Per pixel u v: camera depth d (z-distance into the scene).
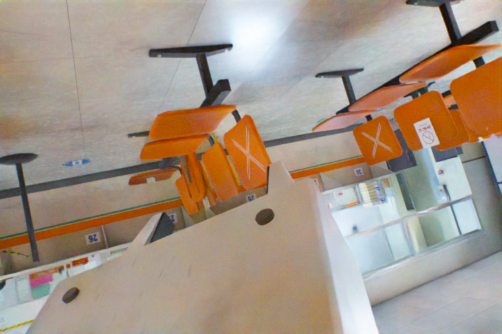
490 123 2.503
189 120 2.090
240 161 2.349
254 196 5.656
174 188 5.258
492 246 7.844
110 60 2.132
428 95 2.821
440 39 3.292
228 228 0.123
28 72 2.027
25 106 2.427
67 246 4.639
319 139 6.289
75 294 0.134
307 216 0.107
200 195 3.055
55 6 1.568
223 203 5.462
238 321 0.087
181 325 0.096
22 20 1.599
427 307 5.840
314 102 4.314
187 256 0.121
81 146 3.612
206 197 3.174
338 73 3.399
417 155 10.684
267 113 4.243
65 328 0.121
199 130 2.321
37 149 3.351
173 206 5.199
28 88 2.202
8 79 2.043
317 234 0.099
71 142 3.410
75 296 0.134
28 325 4.119
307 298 0.083
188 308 0.100
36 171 4.080
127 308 0.113
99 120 3.040
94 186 4.896
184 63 2.421
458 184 8.202
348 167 6.375
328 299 0.080
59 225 4.656
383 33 2.810
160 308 0.106
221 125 4.230
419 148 3.051
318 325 0.076
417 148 3.065
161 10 1.791
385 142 3.350
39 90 2.262
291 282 0.089
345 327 0.077
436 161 7.877
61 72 2.120
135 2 1.680
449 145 4.346
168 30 1.982
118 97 2.681
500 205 8.188
